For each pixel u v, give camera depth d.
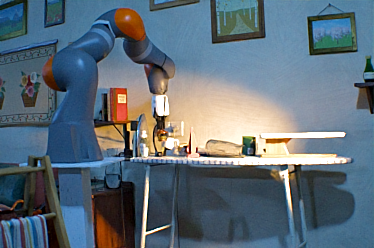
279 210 2.505
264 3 2.520
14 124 3.657
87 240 1.829
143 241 2.468
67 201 1.816
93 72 1.803
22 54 3.588
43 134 3.479
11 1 3.664
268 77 2.523
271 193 2.529
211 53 2.703
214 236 2.721
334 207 2.341
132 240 2.985
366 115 2.245
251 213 2.594
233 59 2.631
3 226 1.153
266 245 2.548
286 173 2.094
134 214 3.030
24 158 3.613
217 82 2.688
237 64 2.618
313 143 2.398
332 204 2.347
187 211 2.815
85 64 1.779
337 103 2.325
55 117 1.795
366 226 2.249
